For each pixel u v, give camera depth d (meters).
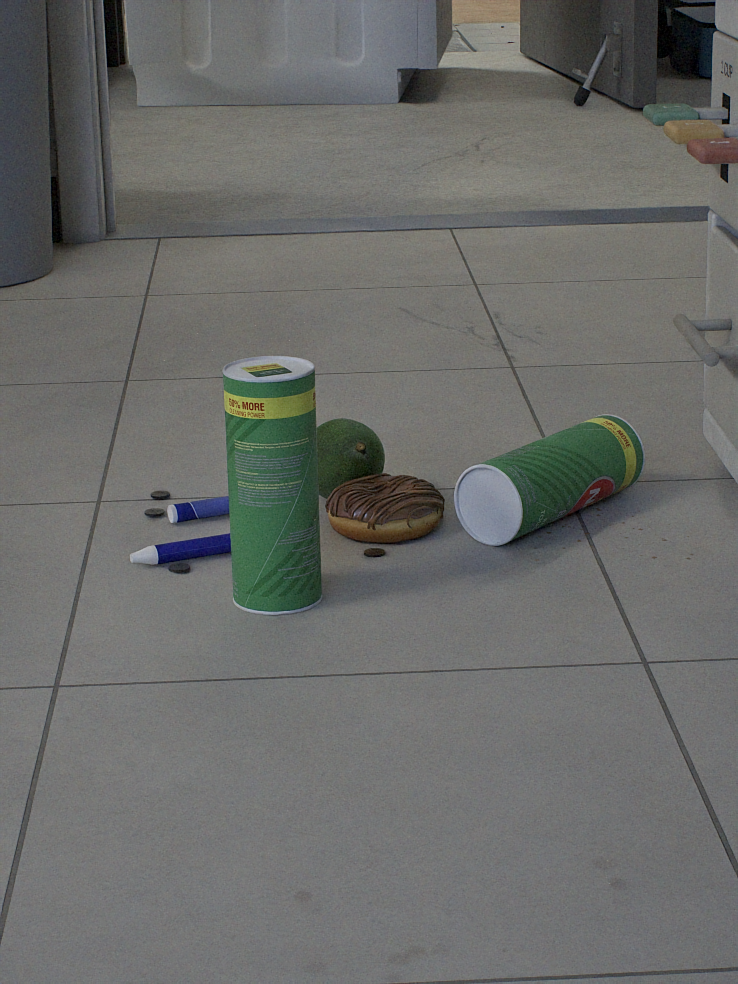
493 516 1.677
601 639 1.492
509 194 3.175
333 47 4.128
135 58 4.168
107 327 2.422
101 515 1.779
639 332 2.342
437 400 2.095
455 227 2.927
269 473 1.517
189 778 1.294
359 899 1.147
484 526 1.686
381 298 2.530
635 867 1.174
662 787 1.268
